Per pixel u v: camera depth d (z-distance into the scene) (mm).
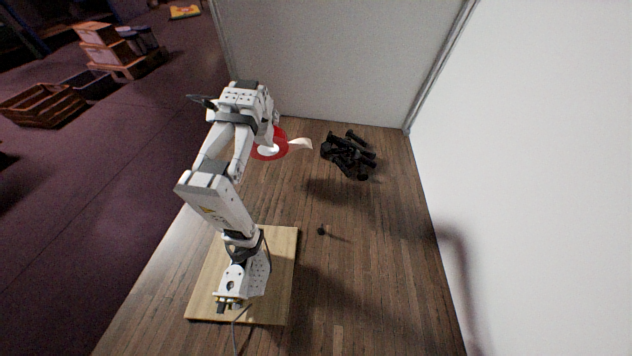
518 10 316
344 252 426
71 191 1459
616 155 189
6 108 1702
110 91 2308
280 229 442
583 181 211
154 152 1739
